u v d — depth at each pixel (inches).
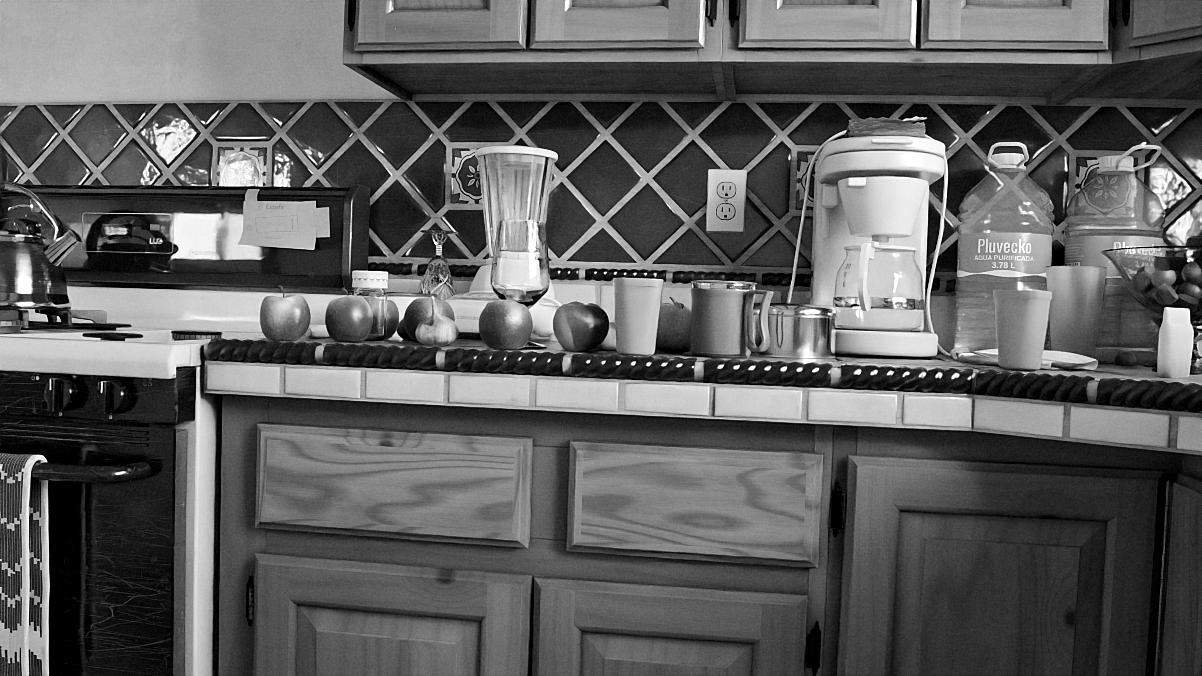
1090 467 49.23
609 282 76.98
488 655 53.81
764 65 66.14
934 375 48.90
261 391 54.55
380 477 54.52
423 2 65.87
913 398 49.24
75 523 54.26
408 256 79.32
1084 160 71.37
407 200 79.17
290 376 54.24
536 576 54.17
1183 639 45.72
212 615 57.43
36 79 84.48
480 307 67.86
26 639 51.76
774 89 73.12
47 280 70.95
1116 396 44.06
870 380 49.40
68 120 83.66
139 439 53.39
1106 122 71.05
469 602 53.90
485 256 78.34
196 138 81.96
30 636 53.05
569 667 53.13
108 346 53.43
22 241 70.81
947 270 73.01
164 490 53.37
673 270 76.21
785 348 57.53
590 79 72.07
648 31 63.26
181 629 55.14
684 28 62.91
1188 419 42.31
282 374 54.40
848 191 63.48
